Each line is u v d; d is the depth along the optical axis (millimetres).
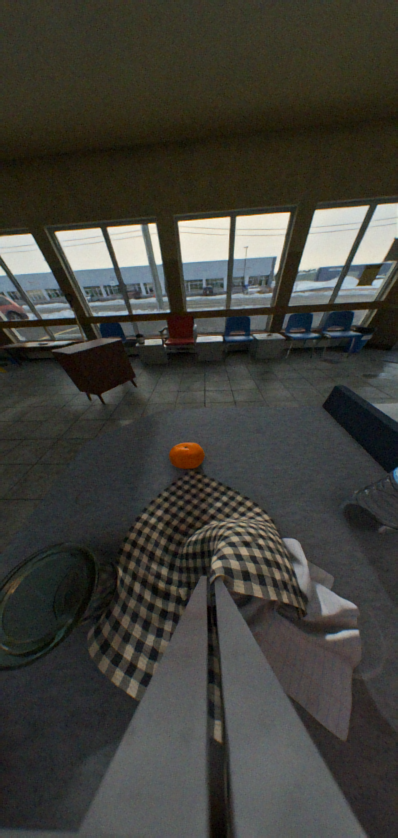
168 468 367
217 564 137
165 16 1002
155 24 1029
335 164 1933
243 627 82
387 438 333
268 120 1680
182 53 1164
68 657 181
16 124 1570
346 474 335
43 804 129
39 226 2342
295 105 1553
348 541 250
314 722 149
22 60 1150
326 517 276
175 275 2694
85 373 1811
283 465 359
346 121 1742
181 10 983
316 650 177
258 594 129
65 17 983
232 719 50
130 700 161
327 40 1144
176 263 2589
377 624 189
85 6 950
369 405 385
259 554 165
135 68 1227
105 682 169
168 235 2375
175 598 209
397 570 223
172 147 1881
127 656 178
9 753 145
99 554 252
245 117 1636
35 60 1154
